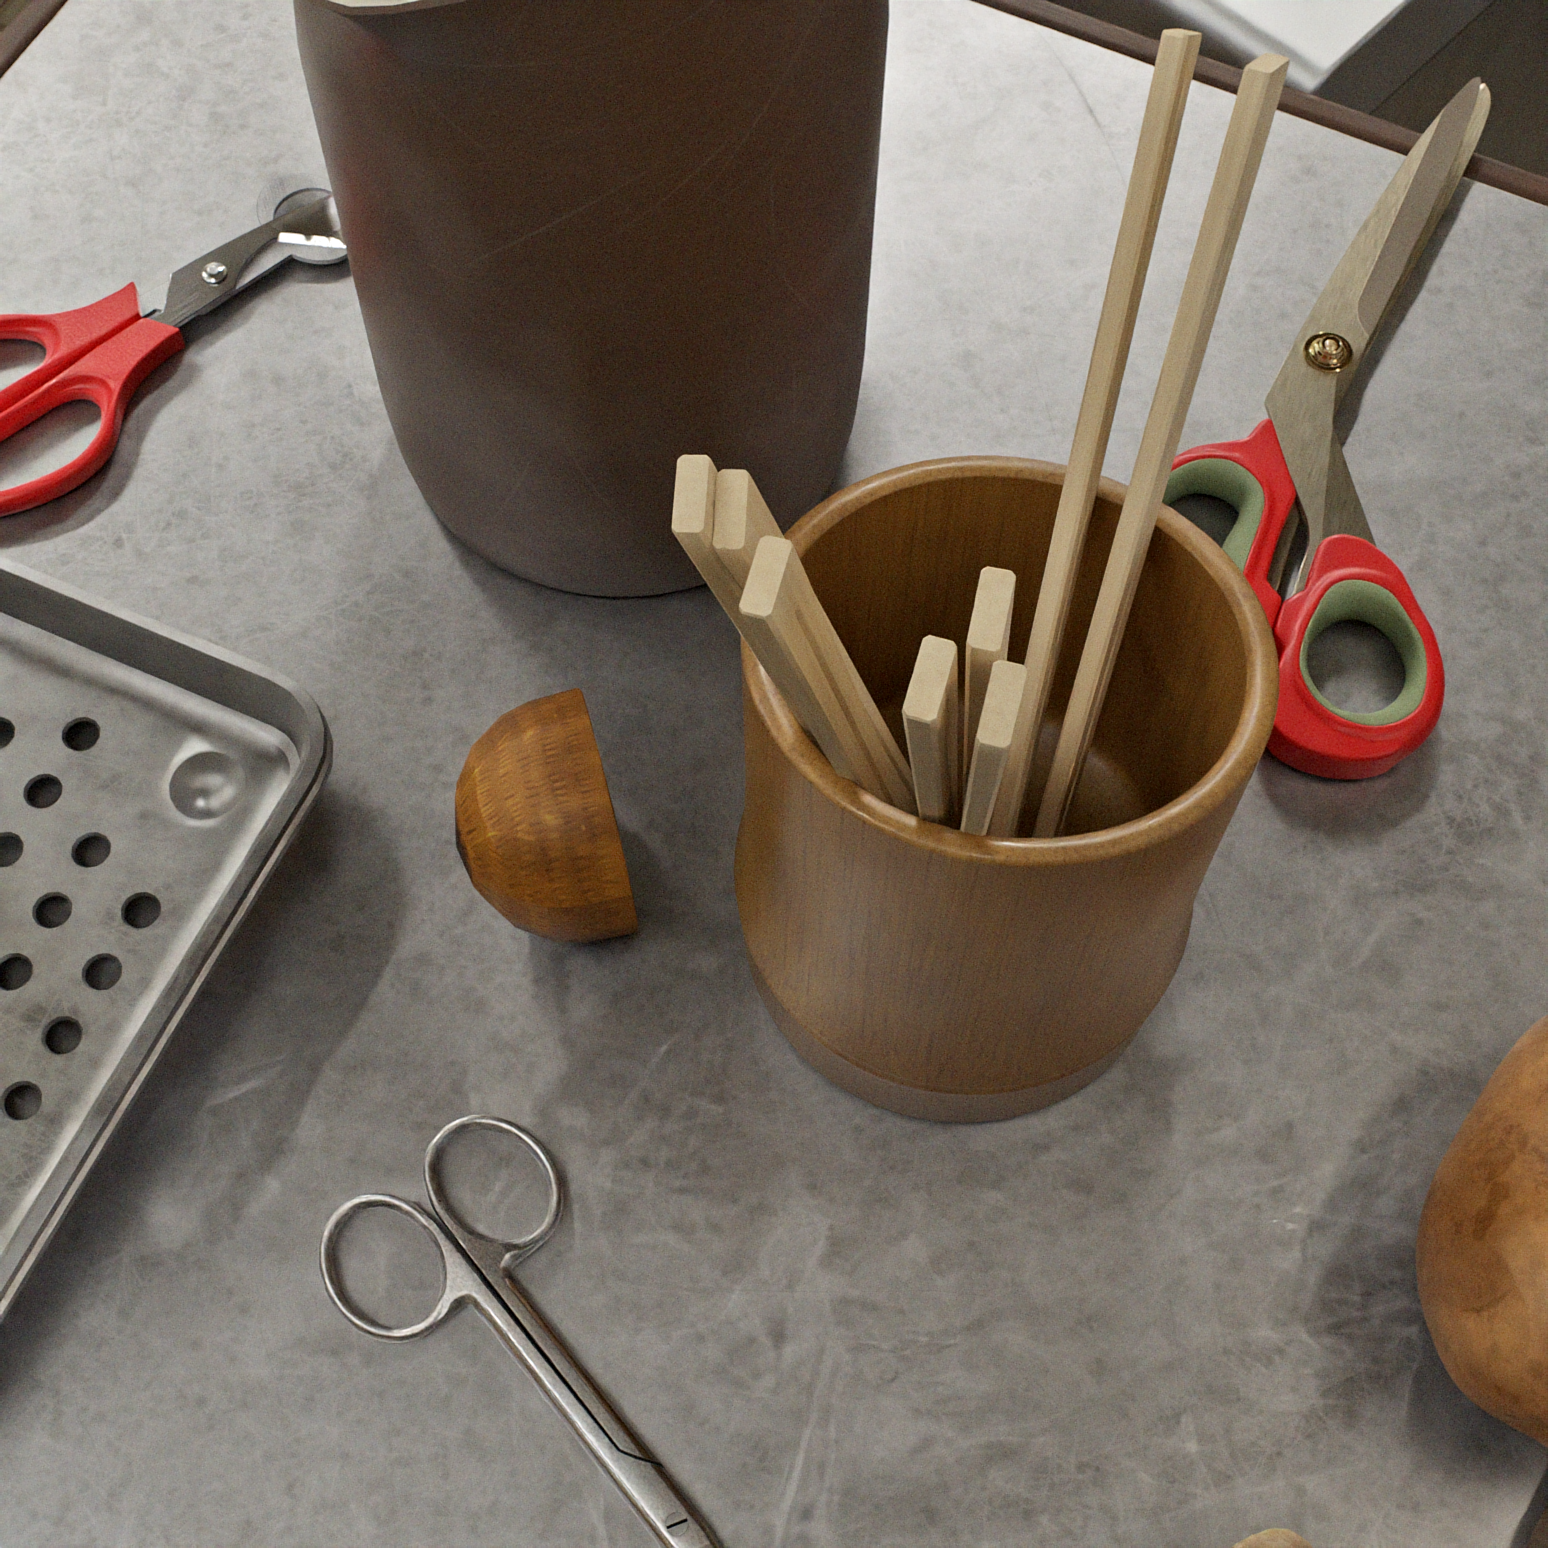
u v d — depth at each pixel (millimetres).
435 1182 490
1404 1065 505
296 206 618
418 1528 461
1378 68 758
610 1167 495
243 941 519
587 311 455
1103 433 418
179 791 530
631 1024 510
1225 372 592
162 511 573
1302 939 519
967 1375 474
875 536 440
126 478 578
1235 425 584
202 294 597
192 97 636
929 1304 481
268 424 585
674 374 477
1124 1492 464
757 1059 506
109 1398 473
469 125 416
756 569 297
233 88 637
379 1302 482
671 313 459
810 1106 501
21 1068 498
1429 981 514
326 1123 500
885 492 428
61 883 518
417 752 542
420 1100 502
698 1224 489
